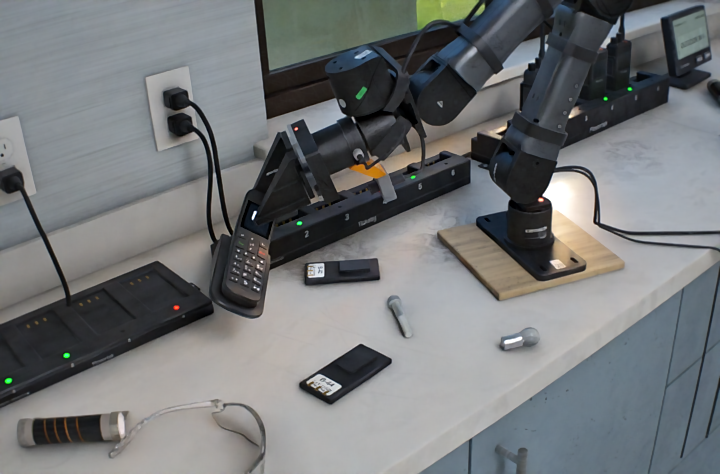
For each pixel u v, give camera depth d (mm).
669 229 1182
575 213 1245
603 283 1063
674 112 1618
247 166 1286
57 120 1073
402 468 806
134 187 1186
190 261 1184
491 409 876
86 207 1146
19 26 993
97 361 964
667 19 1679
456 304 1043
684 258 1105
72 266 1145
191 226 1256
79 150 1109
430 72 1000
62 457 823
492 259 1115
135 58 1117
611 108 1534
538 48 1700
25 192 998
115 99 1119
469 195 1323
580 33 983
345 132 973
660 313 1127
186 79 1175
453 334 985
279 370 942
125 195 1181
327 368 927
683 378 1277
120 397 911
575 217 1234
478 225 1197
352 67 929
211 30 1179
